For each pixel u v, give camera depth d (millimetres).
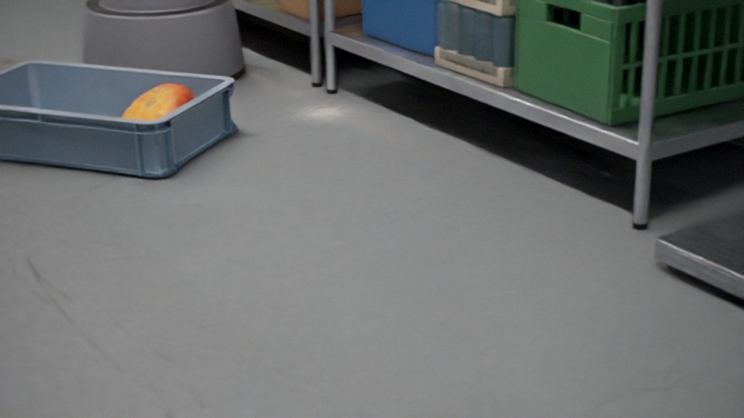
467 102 2933
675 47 2581
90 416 1631
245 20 3800
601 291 1951
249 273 2045
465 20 2530
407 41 2768
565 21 2456
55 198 2392
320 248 2136
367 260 2084
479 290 1964
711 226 2041
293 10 3125
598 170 2473
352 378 1709
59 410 1647
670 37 2588
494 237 2164
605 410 1616
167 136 2481
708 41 2274
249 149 2643
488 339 1808
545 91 2363
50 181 2482
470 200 2334
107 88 2840
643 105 2097
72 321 1893
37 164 2581
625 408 1620
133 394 1682
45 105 2921
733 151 2562
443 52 2612
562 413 1612
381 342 1807
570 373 1709
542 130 2721
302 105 2940
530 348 1780
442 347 1788
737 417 1594
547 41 2325
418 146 2637
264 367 1744
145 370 1744
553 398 1648
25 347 1817
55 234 2221
